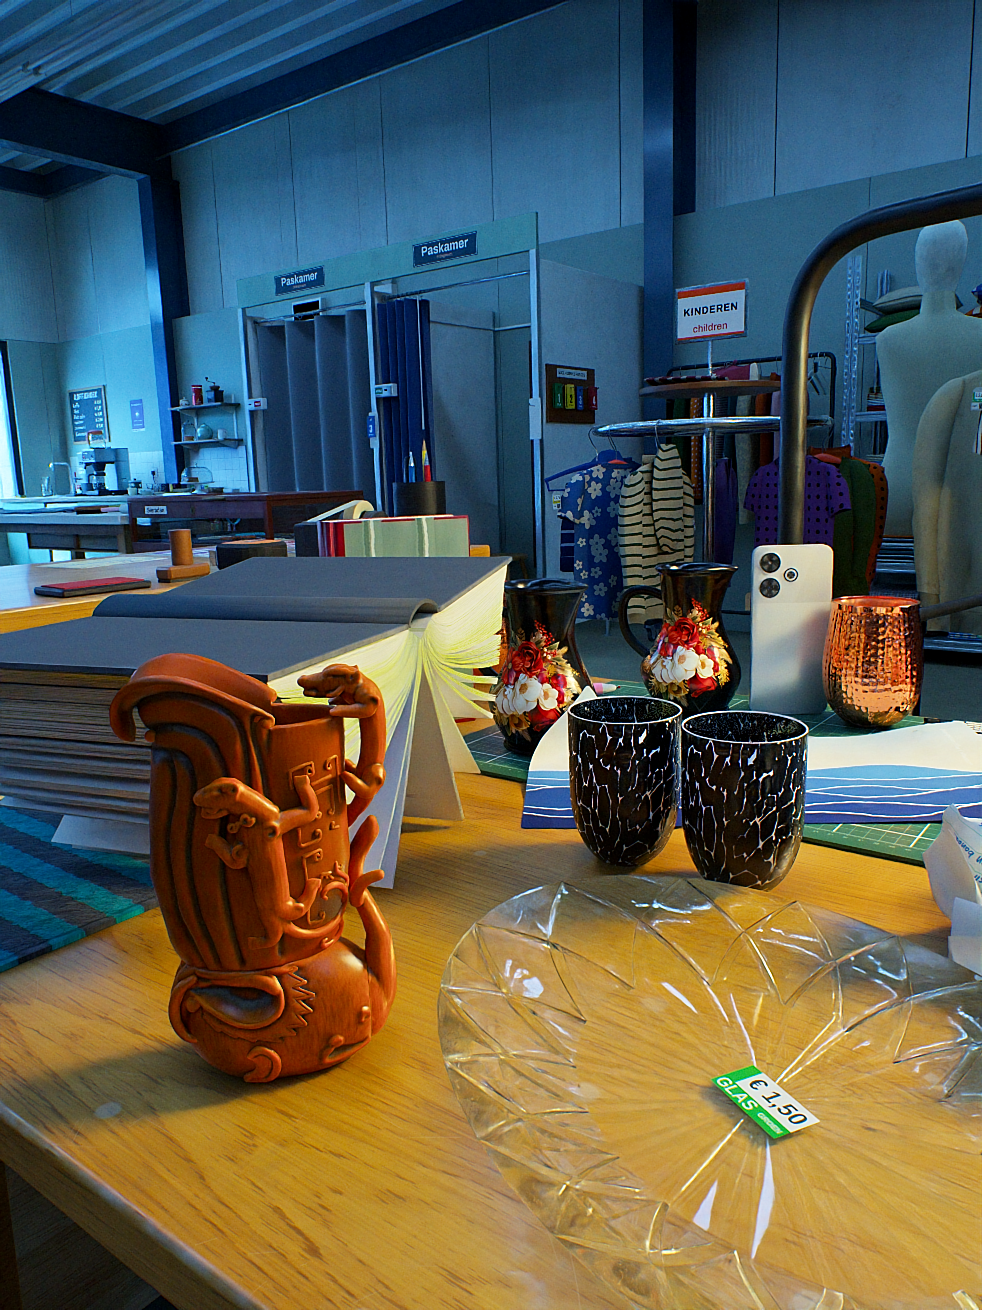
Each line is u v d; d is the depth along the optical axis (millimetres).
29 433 9791
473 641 699
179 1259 319
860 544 2663
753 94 5393
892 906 548
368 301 5612
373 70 6878
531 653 834
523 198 6410
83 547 4453
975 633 2511
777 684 953
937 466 2448
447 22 6394
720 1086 387
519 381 6514
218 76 7479
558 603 826
